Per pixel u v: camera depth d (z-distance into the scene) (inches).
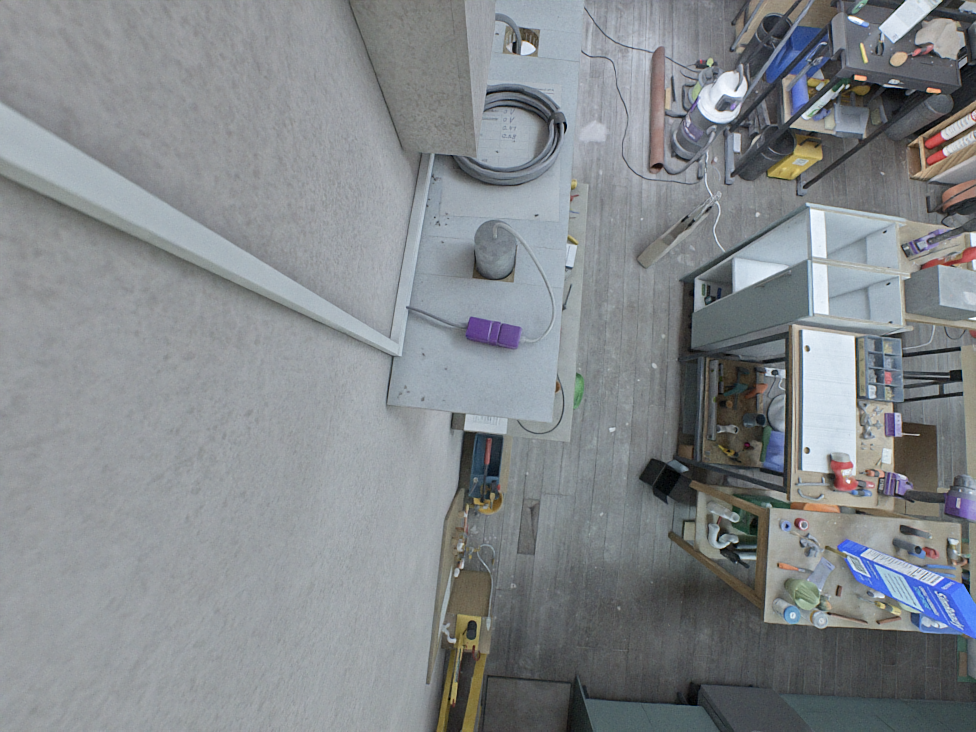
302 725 9.28
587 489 72.23
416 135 11.84
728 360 66.10
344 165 8.60
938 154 76.41
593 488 72.24
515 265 15.19
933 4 46.15
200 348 5.00
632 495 72.14
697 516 62.24
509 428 38.13
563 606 69.46
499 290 15.05
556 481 72.35
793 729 54.46
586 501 71.94
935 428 60.00
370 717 16.35
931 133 78.67
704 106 67.23
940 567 43.33
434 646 39.69
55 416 3.29
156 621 4.61
